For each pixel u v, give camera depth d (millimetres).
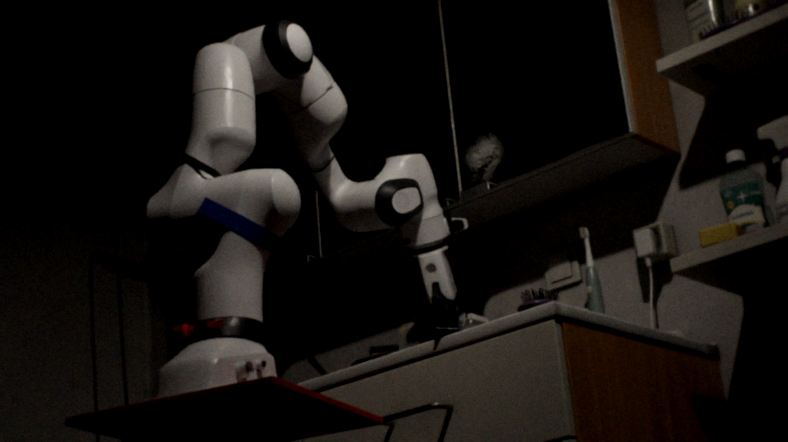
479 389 2105
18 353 3243
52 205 3456
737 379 2343
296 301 3181
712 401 2311
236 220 2014
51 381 3287
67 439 3269
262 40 2220
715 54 2317
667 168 2537
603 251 2599
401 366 2242
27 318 3293
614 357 2123
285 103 2361
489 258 2795
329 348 3069
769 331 2321
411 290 2928
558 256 2651
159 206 2077
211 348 1913
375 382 2264
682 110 2542
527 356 2054
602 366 2089
